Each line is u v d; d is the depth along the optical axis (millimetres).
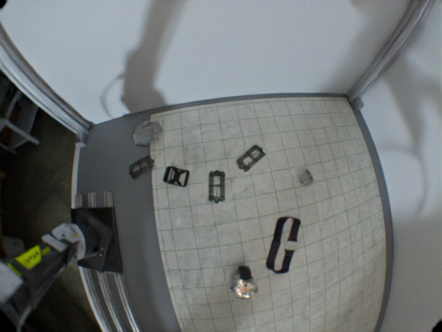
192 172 427
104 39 218
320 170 434
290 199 408
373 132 465
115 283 319
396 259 308
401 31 170
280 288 333
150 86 394
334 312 288
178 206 400
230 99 501
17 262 53
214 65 373
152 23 227
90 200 377
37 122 1394
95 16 160
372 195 408
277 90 501
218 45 315
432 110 182
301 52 347
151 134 444
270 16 248
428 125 210
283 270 339
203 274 347
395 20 155
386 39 236
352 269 335
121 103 423
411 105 263
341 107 510
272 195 412
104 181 413
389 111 365
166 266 349
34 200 1052
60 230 220
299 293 324
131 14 192
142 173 424
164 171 426
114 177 418
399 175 354
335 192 413
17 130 848
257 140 458
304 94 520
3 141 1000
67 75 250
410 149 298
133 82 363
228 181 422
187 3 204
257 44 322
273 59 371
